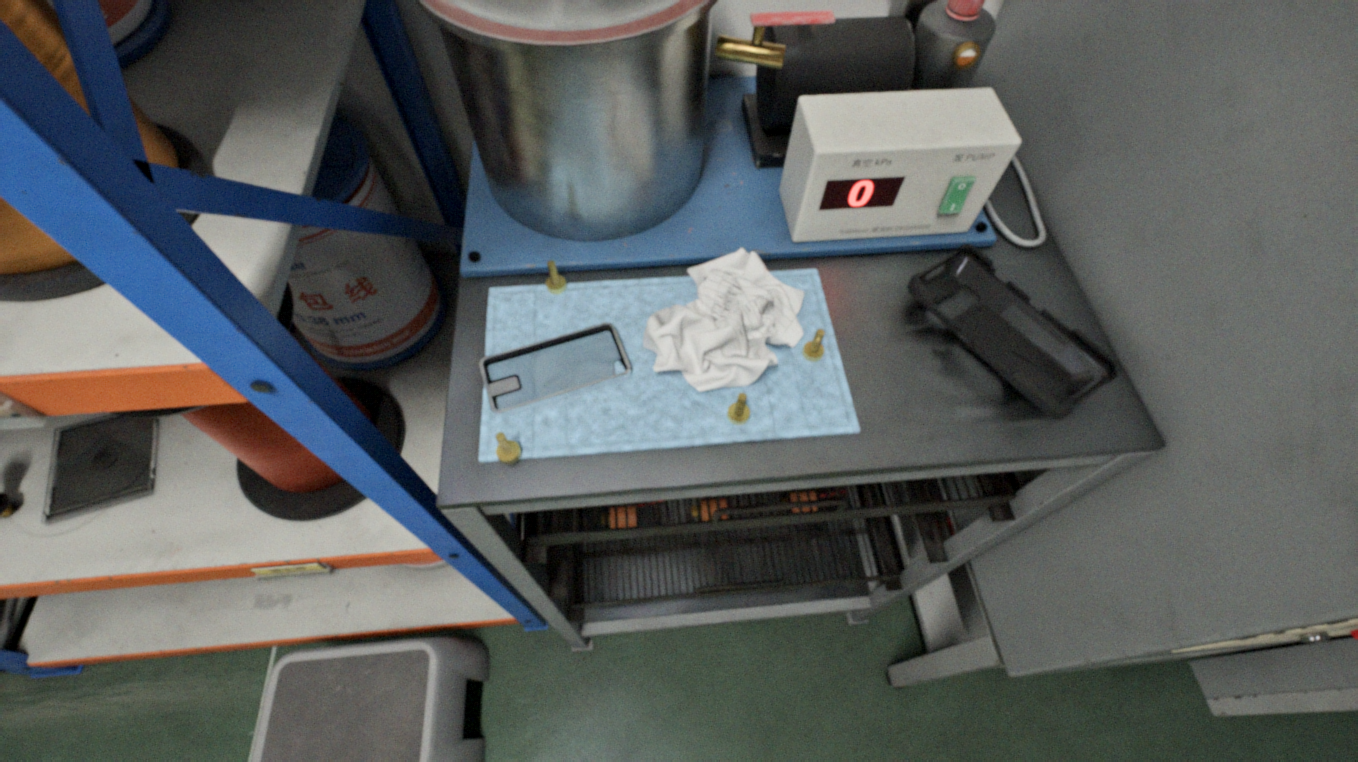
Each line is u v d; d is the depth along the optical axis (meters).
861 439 0.530
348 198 0.688
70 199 0.268
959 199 0.584
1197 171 0.490
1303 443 0.426
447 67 0.735
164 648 1.159
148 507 0.780
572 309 0.589
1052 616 0.708
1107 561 0.617
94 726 1.198
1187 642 0.532
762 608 1.187
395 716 1.020
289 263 0.436
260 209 0.396
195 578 0.767
